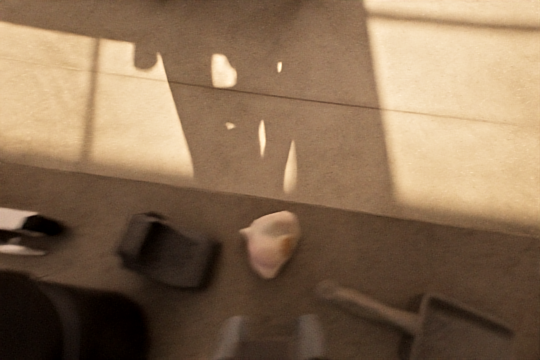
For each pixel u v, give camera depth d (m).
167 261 0.391
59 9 1.617
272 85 1.513
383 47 1.578
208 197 0.455
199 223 0.444
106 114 1.459
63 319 0.257
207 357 0.398
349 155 1.415
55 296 0.263
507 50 1.576
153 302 0.415
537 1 1.654
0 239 0.436
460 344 0.402
